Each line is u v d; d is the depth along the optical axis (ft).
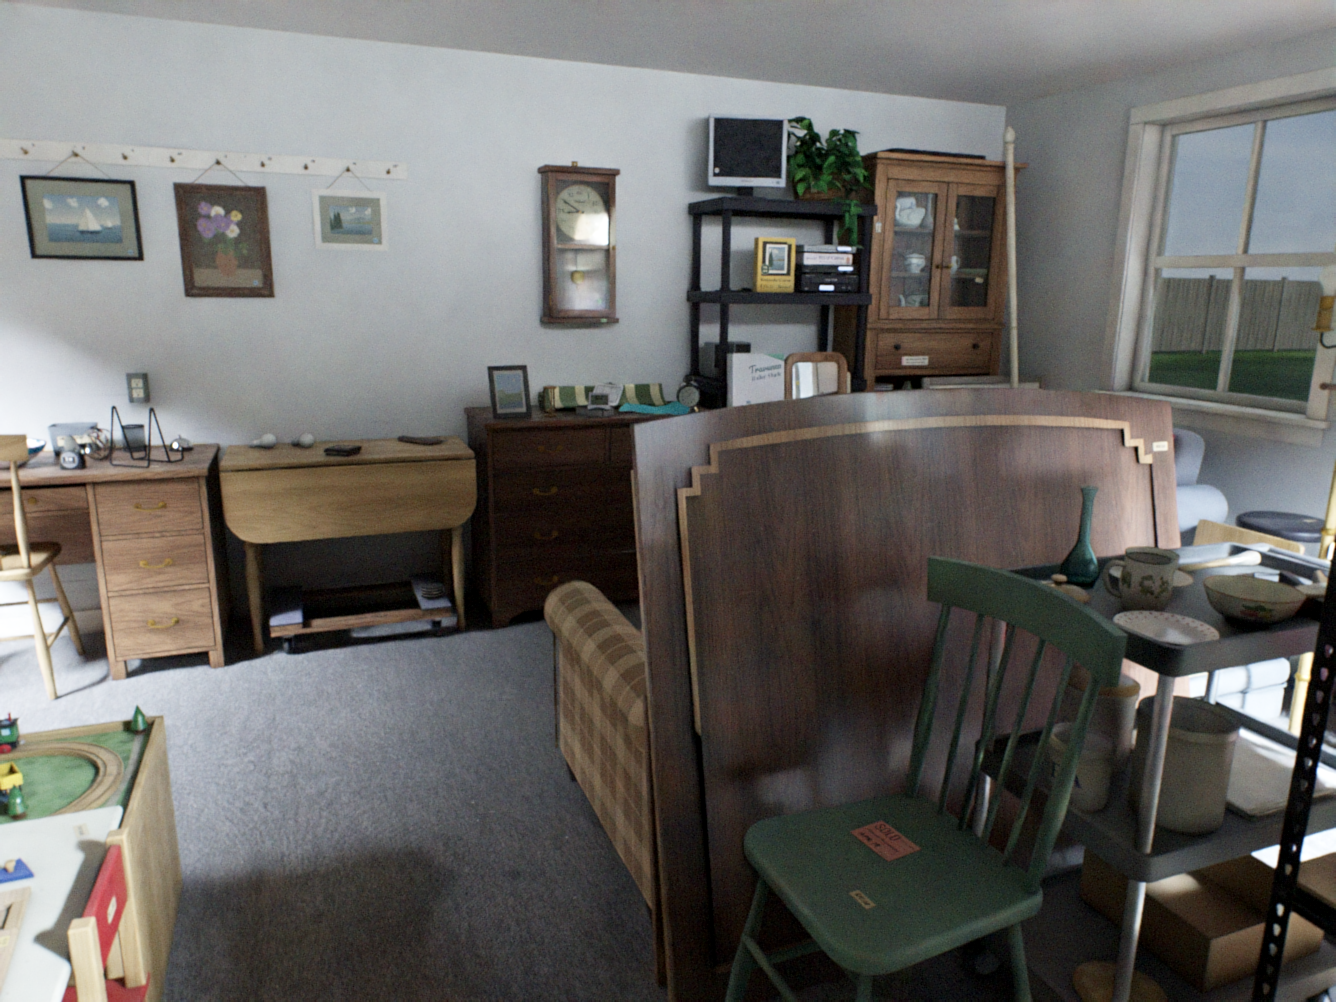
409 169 12.472
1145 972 5.783
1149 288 13.663
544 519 12.558
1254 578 5.379
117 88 11.103
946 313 14.858
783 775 6.194
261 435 12.509
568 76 12.964
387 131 12.275
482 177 12.835
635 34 11.487
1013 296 14.411
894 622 6.534
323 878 7.320
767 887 5.497
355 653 11.733
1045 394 7.065
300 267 12.243
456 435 13.466
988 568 5.446
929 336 14.834
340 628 11.667
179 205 11.506
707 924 5.974
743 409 6.146
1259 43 11.457
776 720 6.184
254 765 9.000
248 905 6.992
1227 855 5.075
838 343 15.178
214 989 6.162
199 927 6.747
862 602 6.443
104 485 10.344
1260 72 11.552
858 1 10.022
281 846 7.724
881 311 14.411
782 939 6.165
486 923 6.836
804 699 6.263
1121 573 5.408
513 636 12.376
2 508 10.035
